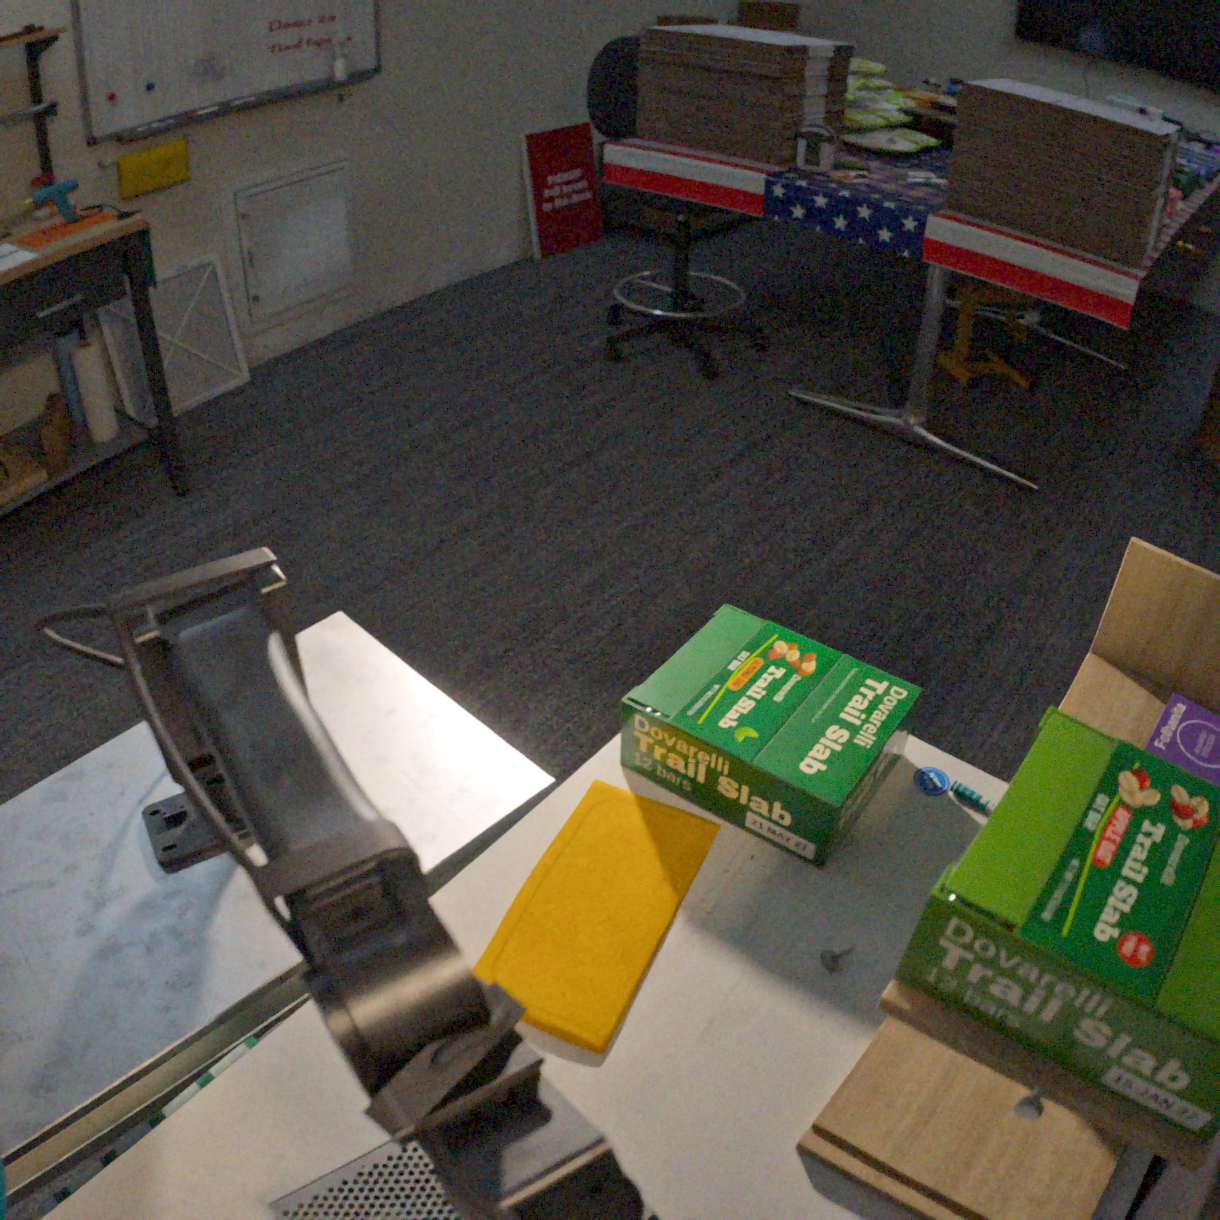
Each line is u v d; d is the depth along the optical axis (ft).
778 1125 1.855
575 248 14.624
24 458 8.119
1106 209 5.897
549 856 2.392
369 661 3.384
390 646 7.307
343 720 3.156
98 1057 2.133
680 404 10.443
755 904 2.312
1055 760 1.530
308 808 1.322
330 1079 1.902
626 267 13.933
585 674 7.120
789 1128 1.848
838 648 7.395
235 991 2.346
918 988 1.458
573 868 2.365
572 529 8.548
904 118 8.559
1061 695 7.006
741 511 8.830
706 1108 1.889
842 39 16.212
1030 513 8.989
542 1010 2.051
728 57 7.184
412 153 11.703
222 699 1.446
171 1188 1.647
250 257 10.483
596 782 2.588
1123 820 1.421
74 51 7.510
